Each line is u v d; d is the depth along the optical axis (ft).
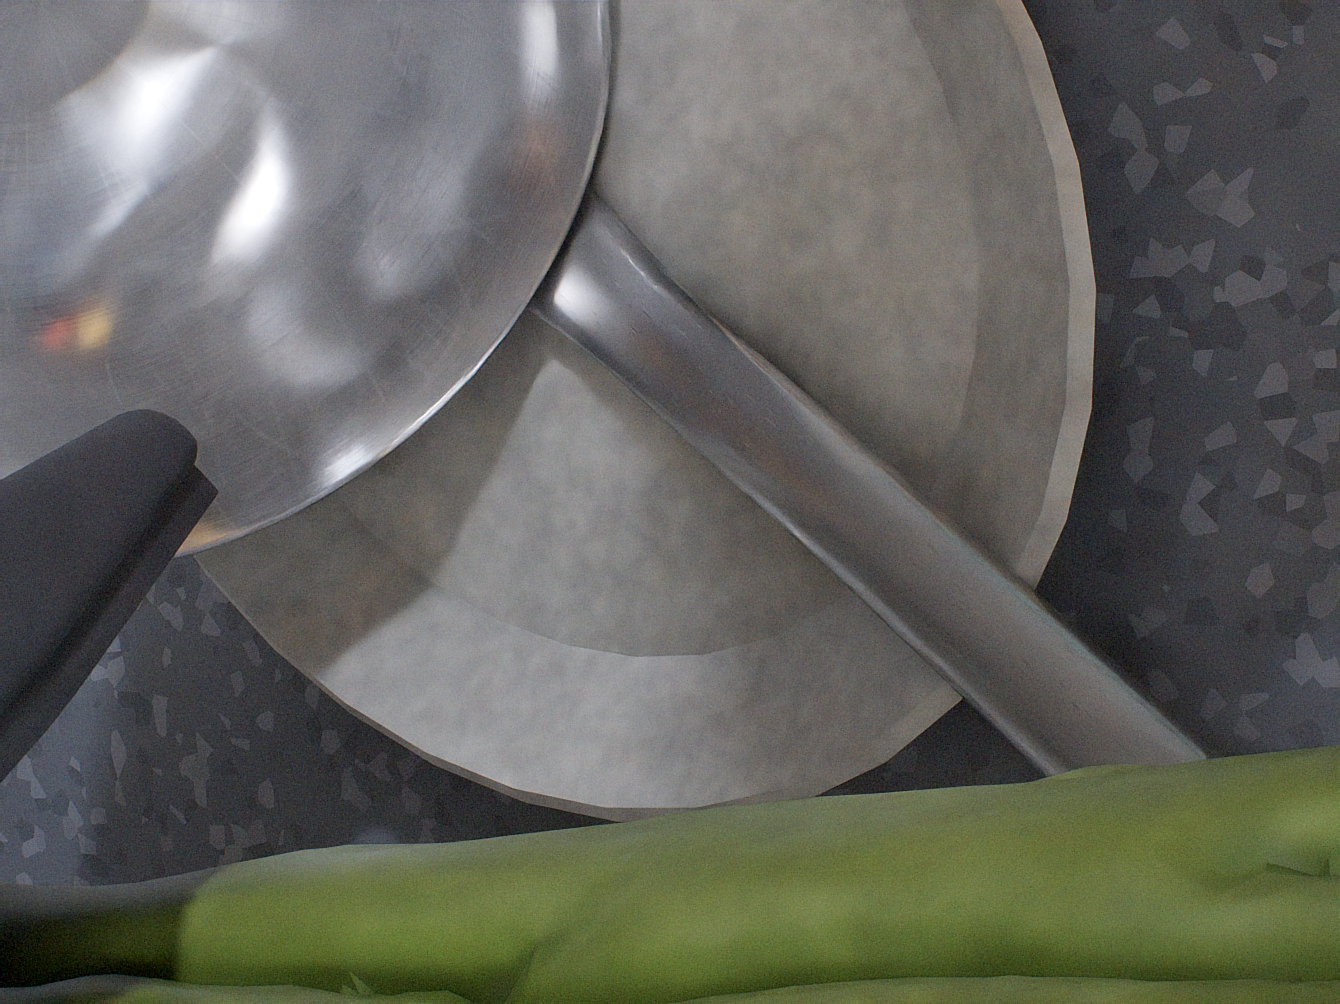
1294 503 0.836
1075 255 0.817
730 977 0.204
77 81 0.955
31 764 1.165
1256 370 0.840
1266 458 0.841
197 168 0.984
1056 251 0.823
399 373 0.963
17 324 0.963
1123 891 0.189
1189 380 0.853
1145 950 0.186
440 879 0.228
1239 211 0.839
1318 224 0.825
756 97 0.911
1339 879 0.182
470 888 0.225
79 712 1.145
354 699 0.991
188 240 0.988
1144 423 0.863
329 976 0.229
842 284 0.898
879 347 0.892
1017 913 0.193
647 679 0.948
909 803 0.213
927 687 0.858
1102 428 0.871
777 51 0.905
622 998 0.209
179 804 1.116
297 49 0.975
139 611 1.120
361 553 1.017
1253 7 0.831
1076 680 0.811
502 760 0.959
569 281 0.944
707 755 0.917
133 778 1.130
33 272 0.967
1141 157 0.856
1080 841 0.195
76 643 0.222
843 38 0.890
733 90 0.916
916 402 0.886
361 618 1.005
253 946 0.233
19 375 0.957
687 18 0.924
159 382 0.973
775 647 0.920
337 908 0.230
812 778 0.882
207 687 1.102
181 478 0.247
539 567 0.977
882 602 0.858
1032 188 0.832
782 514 0.884
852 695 0.885
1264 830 0.190
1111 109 0.861
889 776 0.925
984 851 0.199
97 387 0.967
